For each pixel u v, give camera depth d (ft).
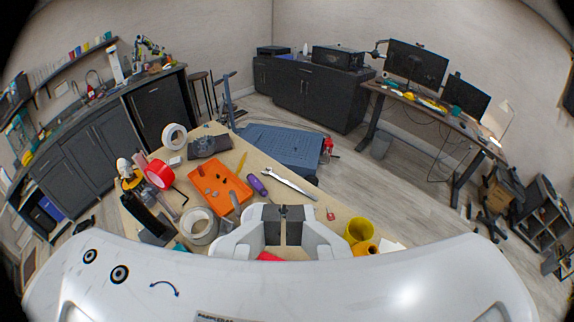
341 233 1.561
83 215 3.312
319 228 0.258
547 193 1.908
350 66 5.413
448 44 3.774
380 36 5.297
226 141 2.339
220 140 2.342
